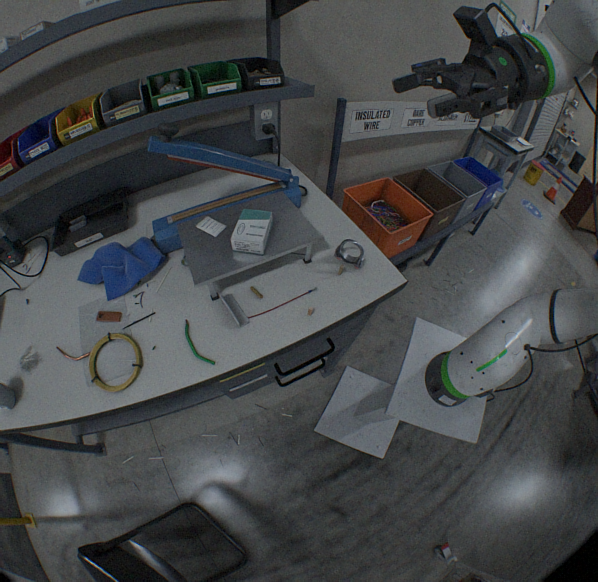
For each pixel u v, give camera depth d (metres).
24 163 0.424
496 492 0.602
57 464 0.738
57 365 0.416
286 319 0.527
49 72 0.444
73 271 0.604
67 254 0.648
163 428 1.033
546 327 0.320
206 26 0.597
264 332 0.507
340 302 0.552
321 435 1.037
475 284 1.603
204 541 0.619
